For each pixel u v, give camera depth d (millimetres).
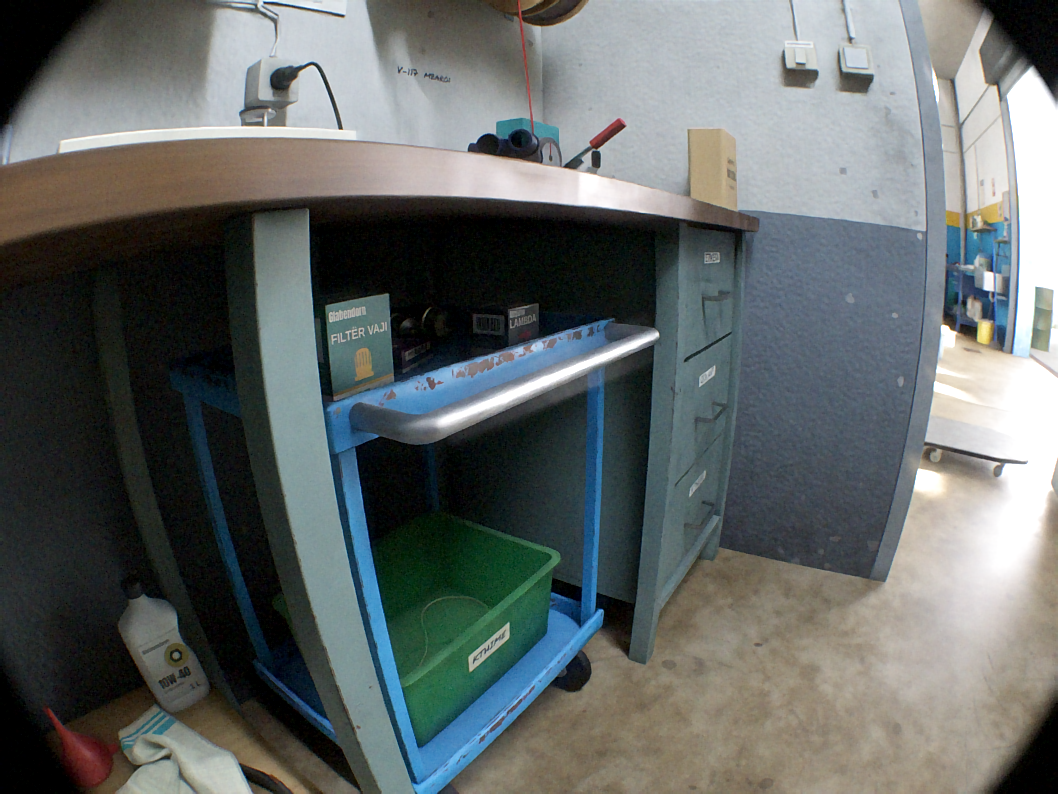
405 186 301
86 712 543
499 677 818
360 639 364
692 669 1001
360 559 465
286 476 299
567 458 1051
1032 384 3110
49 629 509
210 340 761
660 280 818
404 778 422
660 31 1144
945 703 732
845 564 1248
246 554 865
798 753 735
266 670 749
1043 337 4720
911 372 1054
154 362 678
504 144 580
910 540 1356
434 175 319
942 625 966
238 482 841
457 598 1038
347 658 354
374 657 503
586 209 504
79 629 562
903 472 1112
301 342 295
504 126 863
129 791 392
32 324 483
